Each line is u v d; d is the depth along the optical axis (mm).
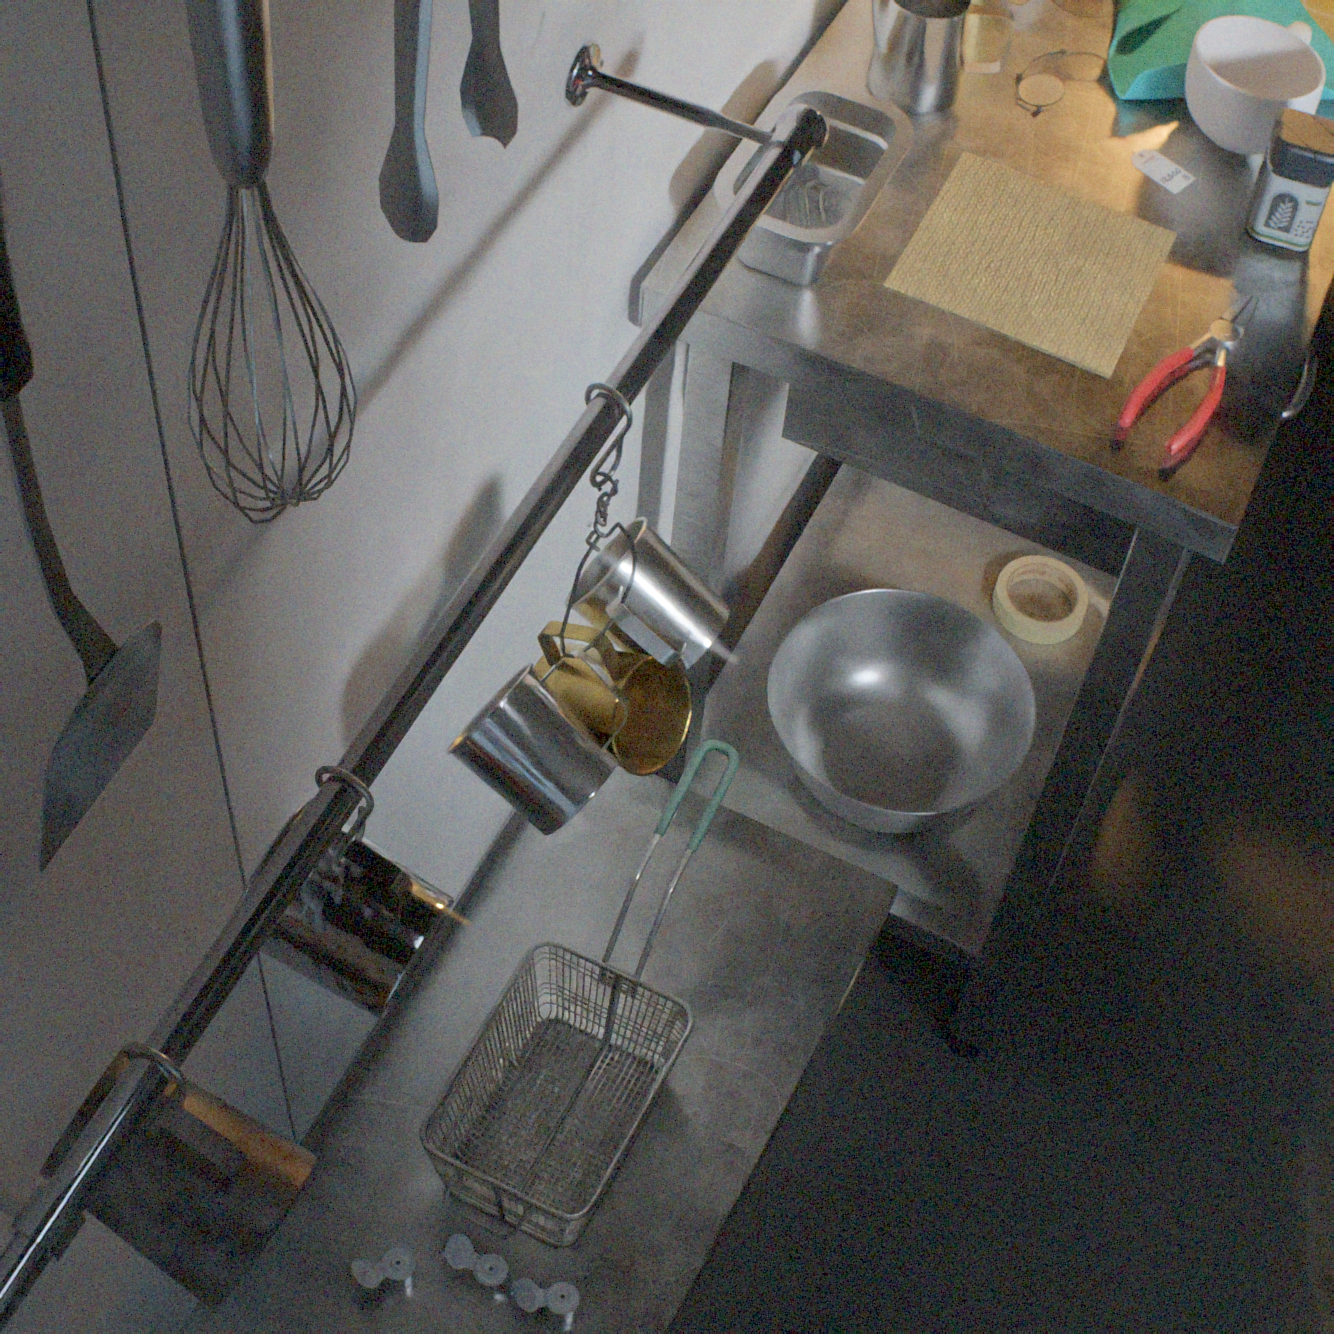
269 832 1330
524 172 1266
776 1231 2070
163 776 1150
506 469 1460
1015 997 2213
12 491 889
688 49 1444
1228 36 1623
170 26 846
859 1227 2071
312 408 1132
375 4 1000
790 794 2118
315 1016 1568
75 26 785
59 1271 1299
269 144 652
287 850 961
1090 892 2283
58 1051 1167
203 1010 919
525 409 1445
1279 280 1543
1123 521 1557
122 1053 1007
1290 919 2261
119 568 1007
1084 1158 2108
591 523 1702
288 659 1245
